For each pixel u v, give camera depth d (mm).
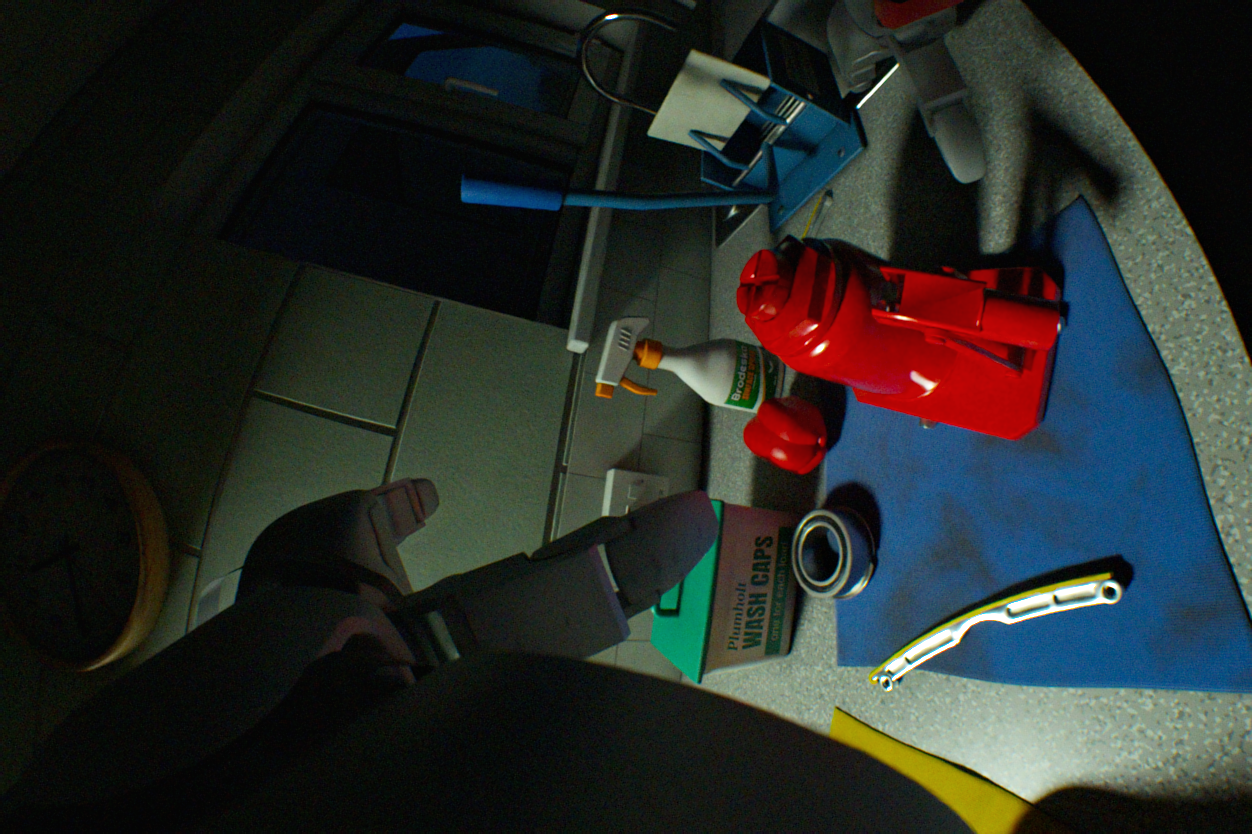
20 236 357
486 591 85
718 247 784
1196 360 126
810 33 796
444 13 992
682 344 715
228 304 488
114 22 479
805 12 757
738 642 338
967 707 185
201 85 573
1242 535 85
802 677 328
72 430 336
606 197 390
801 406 403
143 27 555
